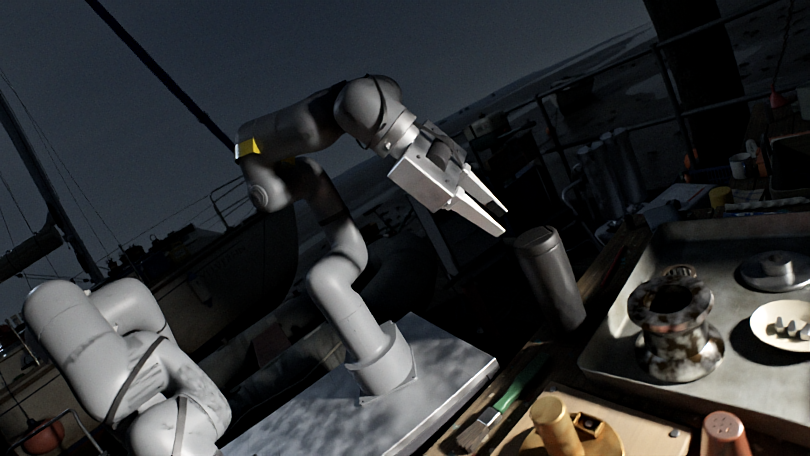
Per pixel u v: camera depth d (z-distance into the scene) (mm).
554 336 574
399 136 448
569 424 312
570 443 313
